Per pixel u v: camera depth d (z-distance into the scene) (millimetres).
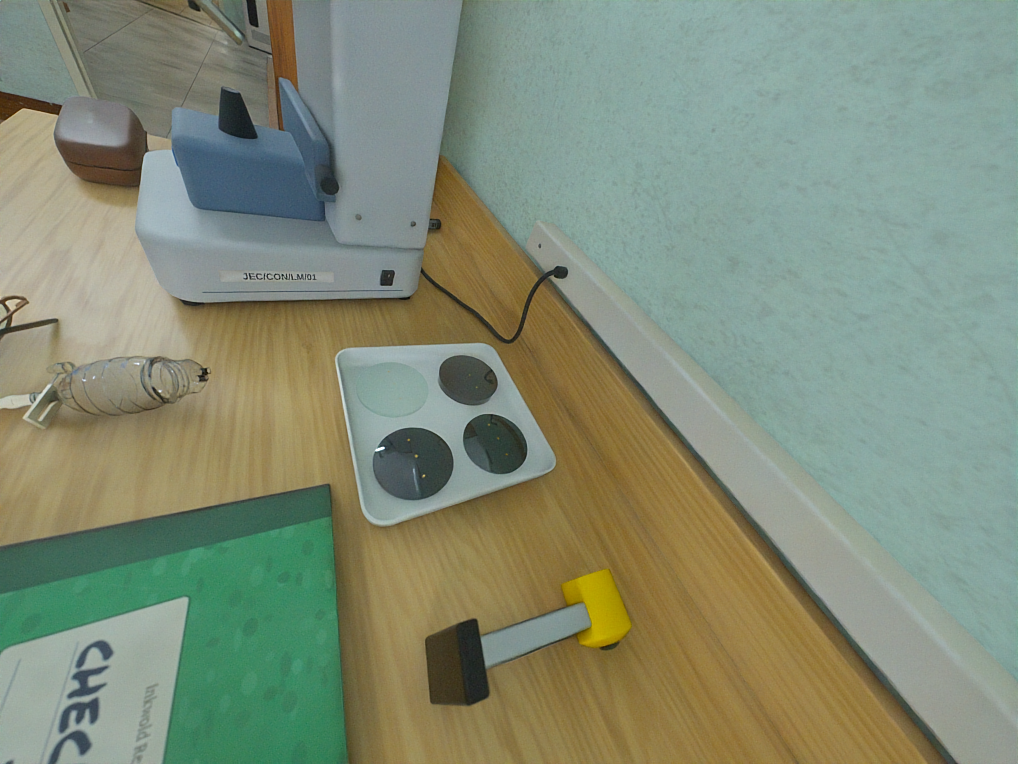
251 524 182
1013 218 149
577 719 189
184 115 264
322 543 188
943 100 162
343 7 203
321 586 175
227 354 268
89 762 117
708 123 254
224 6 3999
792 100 211
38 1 1324
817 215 206
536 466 298
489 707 179
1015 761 143
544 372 404
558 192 404
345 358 297
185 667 140
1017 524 156
